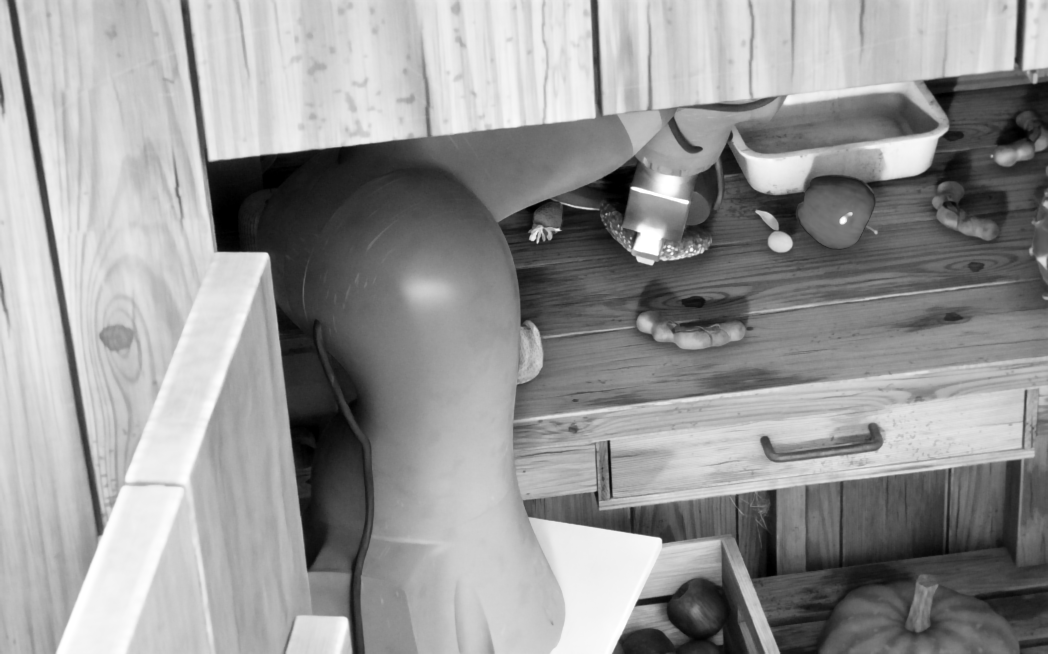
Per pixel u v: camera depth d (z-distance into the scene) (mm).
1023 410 2791
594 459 2754
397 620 2231
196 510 810
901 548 3606
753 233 2931
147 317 961
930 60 948
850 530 3579
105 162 927
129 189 933
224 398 843
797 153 2951
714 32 932
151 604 760
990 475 3561
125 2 897
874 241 2902
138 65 909
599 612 2404
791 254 2890
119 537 777
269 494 910
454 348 2133
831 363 2715
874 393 2702
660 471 2772
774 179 2973
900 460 2803
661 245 2808
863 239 2907
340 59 918
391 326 2123
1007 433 2803
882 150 2974
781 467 2789
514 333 2177
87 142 922
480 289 2133
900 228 2922
